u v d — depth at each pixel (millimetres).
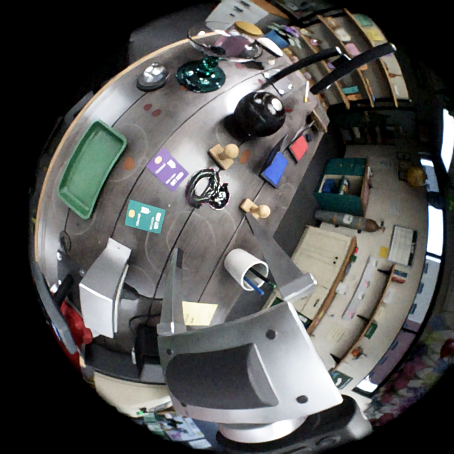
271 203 426
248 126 242
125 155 151
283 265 109
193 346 59
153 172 203
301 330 57
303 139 441
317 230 2054
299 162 473
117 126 112
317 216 2366
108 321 70
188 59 125
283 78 316
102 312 66
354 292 1541
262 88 292
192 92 187
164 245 250
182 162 238
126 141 132
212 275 345
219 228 332
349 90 783
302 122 439
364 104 1500
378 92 651
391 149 1888
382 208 1749
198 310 330
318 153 2153
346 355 964
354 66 97
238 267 307
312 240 2034
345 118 1997
